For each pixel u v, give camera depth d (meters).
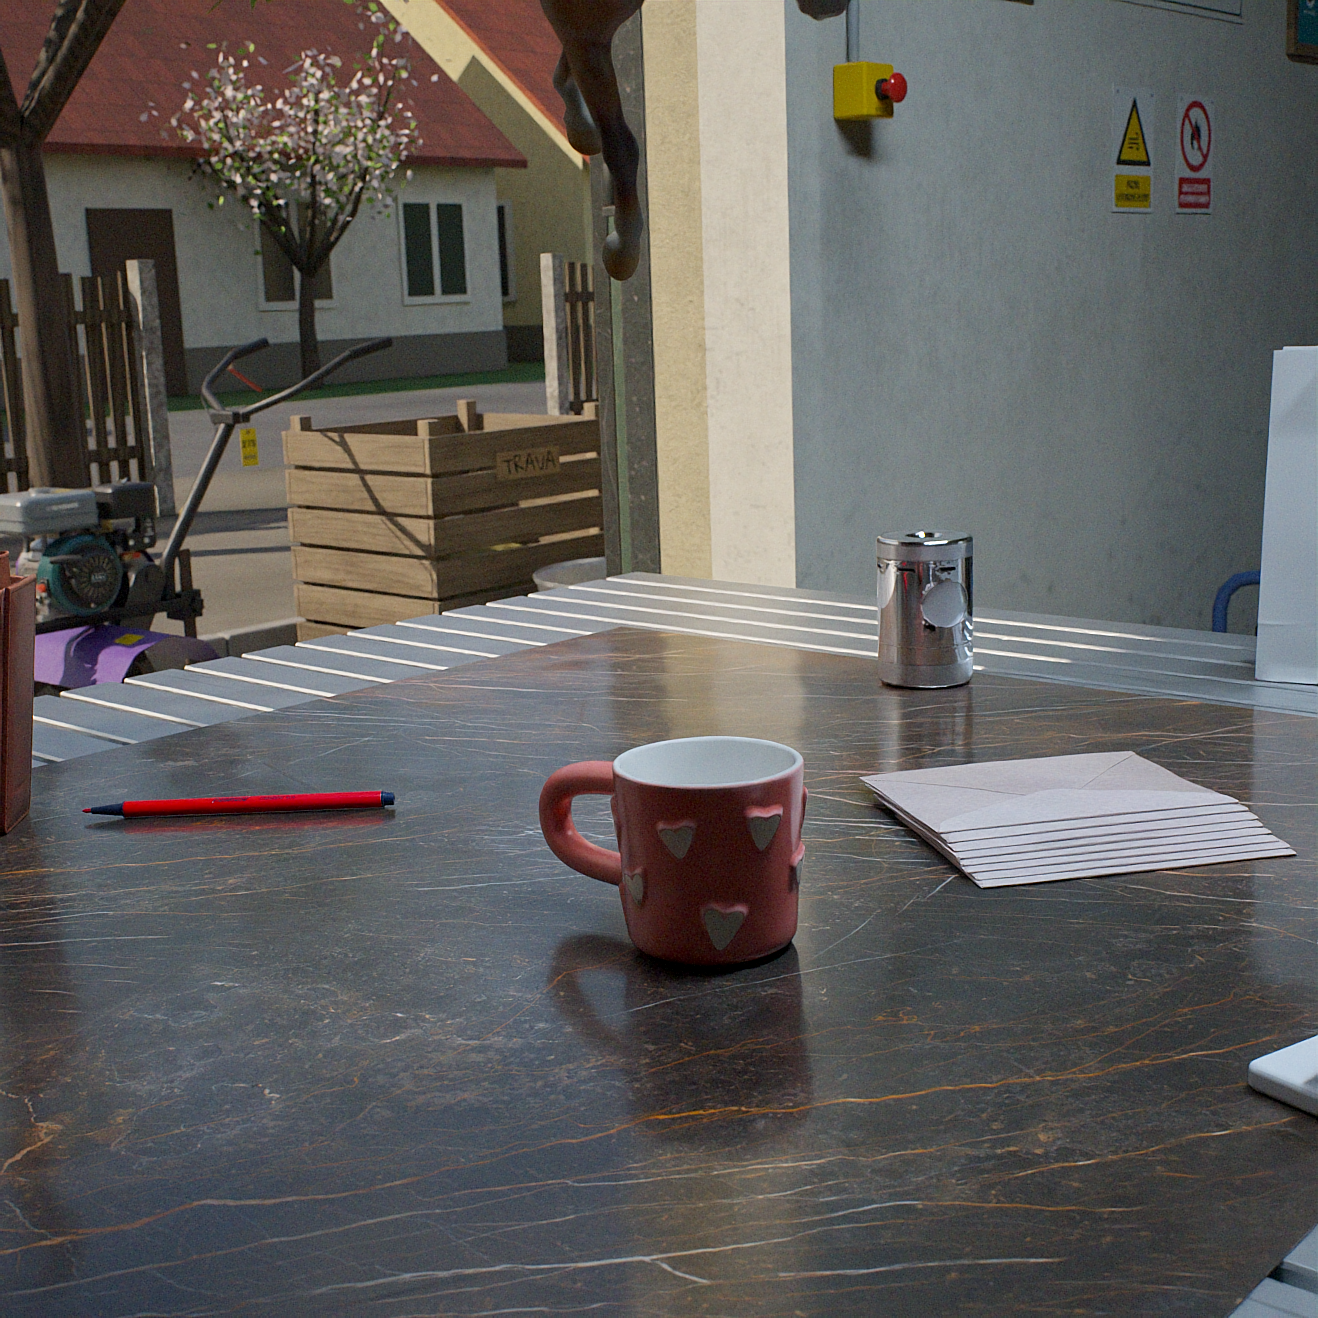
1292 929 0.702
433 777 0.966
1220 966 0.668
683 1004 0.650
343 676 1.248
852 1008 0.641
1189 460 3.416
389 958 0.705
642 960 0.694
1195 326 3.374
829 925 0.724
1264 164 3.525
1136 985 0.653
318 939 0.729
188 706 1.160
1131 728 1.017
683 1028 0.629
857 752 0.986
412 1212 0.510
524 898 0.769
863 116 2.447
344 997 0.668
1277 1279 0.473
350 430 5.614
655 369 2.626
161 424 9.430
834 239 2.508
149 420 9.397
